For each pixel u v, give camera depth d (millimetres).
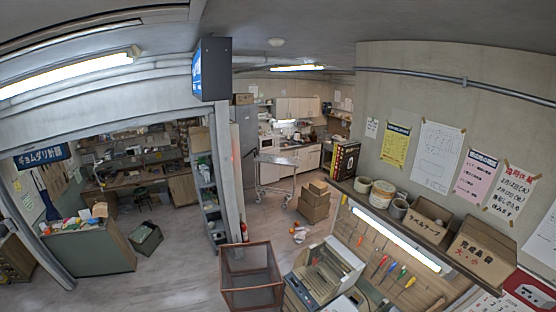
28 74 342
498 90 304
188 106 1377
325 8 462
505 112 304
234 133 2070
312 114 4355
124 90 1058
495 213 355
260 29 754
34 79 373
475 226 389
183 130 3192
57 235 1022
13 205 612
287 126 4482
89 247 1300
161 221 2796
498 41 237
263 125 4171
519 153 272
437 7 255
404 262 744
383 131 848
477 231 365
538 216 193
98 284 1330
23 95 488
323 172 4731
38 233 886
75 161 2075
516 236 260
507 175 317
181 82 1279
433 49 503
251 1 430
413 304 647
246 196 3725
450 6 224
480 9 170
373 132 905
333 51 1241
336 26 636
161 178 2813
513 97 266
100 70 858
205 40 639
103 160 2477
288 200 3333
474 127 429
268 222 3027
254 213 3239
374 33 629
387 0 318
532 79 188
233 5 451
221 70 722
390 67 722
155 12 347
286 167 4276
